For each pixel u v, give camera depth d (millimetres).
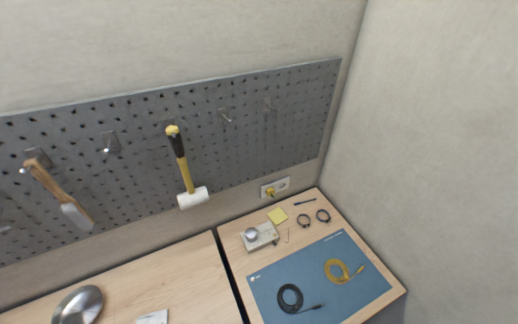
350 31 704
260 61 632
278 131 815
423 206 691
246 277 860
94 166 589
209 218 986
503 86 455
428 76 575
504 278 549
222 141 728
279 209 1091
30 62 425
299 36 637
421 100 607
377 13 650
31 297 805
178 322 753
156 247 947
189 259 913
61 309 759
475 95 500
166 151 658
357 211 983
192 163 730
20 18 385
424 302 792
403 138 687
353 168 928
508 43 432
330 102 842
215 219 1011
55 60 439
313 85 753
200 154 721
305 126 864
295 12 590
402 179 731
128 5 436
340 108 898
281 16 580
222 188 873
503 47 440
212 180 821
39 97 463
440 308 739
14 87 436
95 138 547
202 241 972
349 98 839
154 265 894
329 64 727
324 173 1133
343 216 1089
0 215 560
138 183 684
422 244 732
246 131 747
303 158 991
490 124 491
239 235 995
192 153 705
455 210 608
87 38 439
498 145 488
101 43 454
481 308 620
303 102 782
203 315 769
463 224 600
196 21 503
